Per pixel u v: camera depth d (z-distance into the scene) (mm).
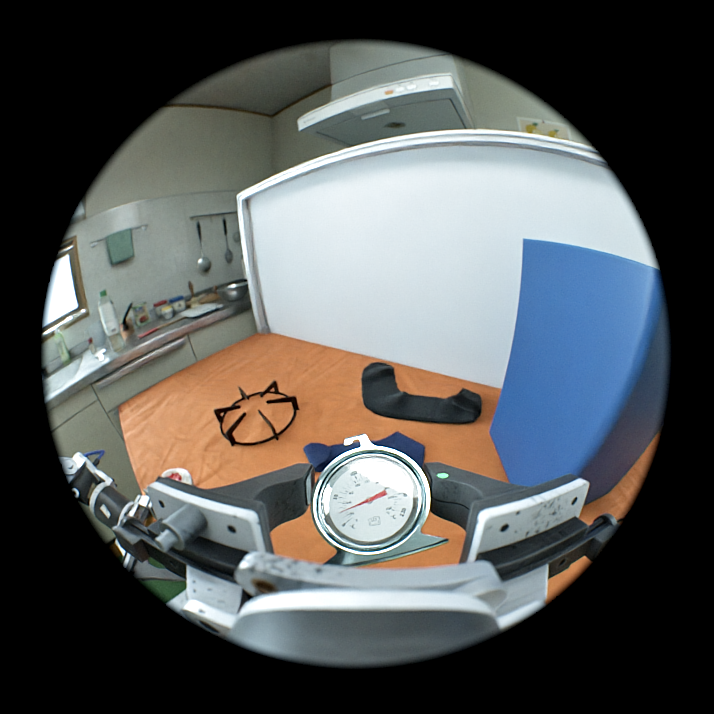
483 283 475
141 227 862
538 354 258
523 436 287
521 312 298
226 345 1053
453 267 499
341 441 443
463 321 539
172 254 1139
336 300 732
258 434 463
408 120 632
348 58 533
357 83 622
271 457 408
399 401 522
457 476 94
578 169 227
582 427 164
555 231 331
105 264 766
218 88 660
